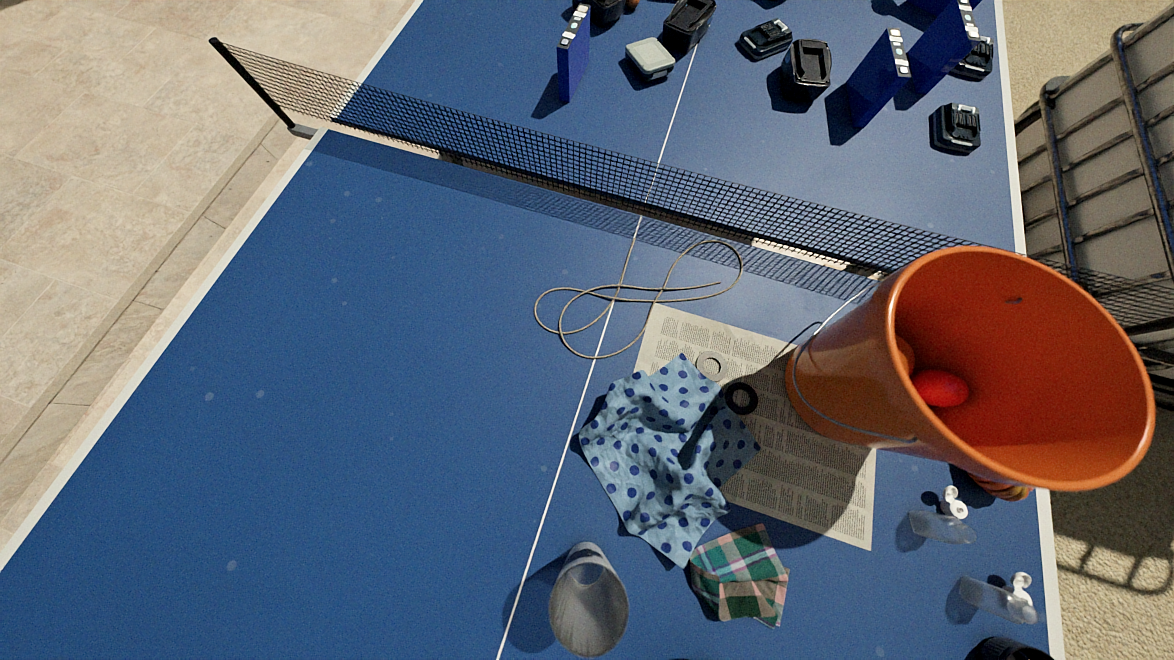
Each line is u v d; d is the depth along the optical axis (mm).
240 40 2013
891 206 767
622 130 832
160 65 1944
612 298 684
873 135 832
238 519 562
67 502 568
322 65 1953
